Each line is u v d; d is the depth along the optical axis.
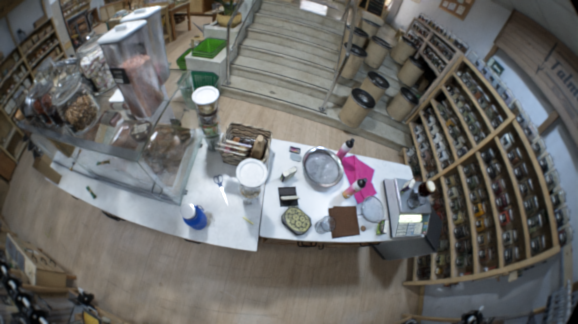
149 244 1.290
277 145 1.110
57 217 0.985
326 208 0.959
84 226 1.113
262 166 0.696
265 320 1.177
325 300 1.349
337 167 1.084
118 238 1.211
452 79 1.675
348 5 2.033
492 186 0.869
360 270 1.547
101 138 0.833
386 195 1.049
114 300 0.878
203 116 0.770
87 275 0.875
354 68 2.116
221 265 1.371
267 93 2.317
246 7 2.105
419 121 2.358
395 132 2.494
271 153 1.072
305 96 2.437
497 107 0.991
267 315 1.206
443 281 1.009
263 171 0.689
